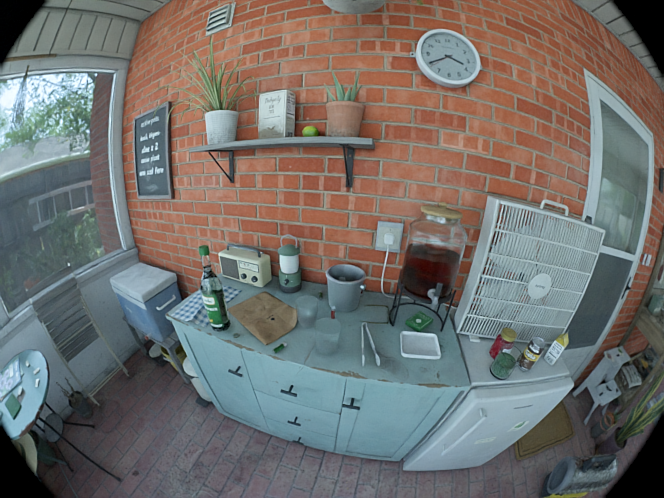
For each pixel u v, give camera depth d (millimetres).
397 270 900
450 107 633
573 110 437
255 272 905
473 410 456
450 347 625
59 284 690
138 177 1081
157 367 1235
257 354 608
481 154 663
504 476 505
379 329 726
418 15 513
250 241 1030
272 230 978
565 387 358
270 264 966
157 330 1029
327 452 886
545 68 421
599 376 571
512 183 657
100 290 1028
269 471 743
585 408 584
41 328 478
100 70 639
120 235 1221
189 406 1023
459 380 497
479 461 599
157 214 1154
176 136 933
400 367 566
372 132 739
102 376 910
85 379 745
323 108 746
